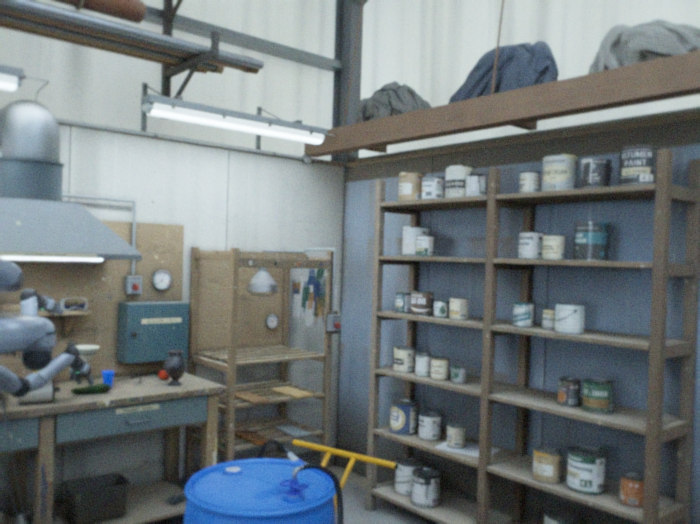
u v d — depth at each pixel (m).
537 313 3.777
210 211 4.379
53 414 3.214
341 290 5.289
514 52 3.624
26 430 3.128
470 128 3.681
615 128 3.428
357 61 5.201
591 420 3.083
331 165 5.045
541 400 3.434
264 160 4.645
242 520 1.953
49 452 3.207
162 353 4.013
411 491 4.168
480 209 4.106
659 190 2.851
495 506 3.987
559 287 3.670
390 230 4.733
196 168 4.302
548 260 3.273
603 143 3.479
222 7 4.645
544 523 3.432
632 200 3.353
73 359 3.272
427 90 4.854
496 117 3.504
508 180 3.945
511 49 3.638
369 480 4.275
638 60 3.039
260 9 4.842
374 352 4.255
